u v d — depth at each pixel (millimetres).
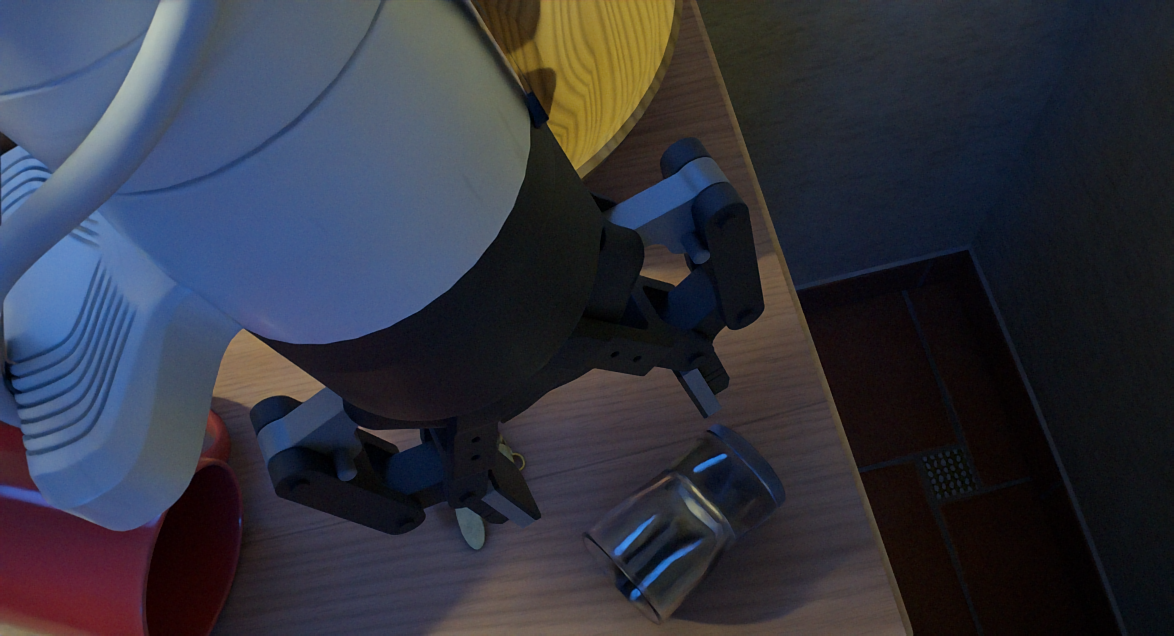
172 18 126
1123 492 1045
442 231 192
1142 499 1010
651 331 295
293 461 276
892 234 1206
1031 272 1138
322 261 182
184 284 196
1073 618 1187
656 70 463
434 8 179
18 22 131
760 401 488
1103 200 959
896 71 918
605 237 258
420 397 230
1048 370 1153
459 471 298
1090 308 1030
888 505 1250
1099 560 1128
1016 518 1234
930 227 1212
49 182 148
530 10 560
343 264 184
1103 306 1004
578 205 235
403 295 197
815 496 470
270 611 466
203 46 130
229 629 464
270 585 470
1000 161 1107
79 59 139
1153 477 980
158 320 198
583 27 534
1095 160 956
